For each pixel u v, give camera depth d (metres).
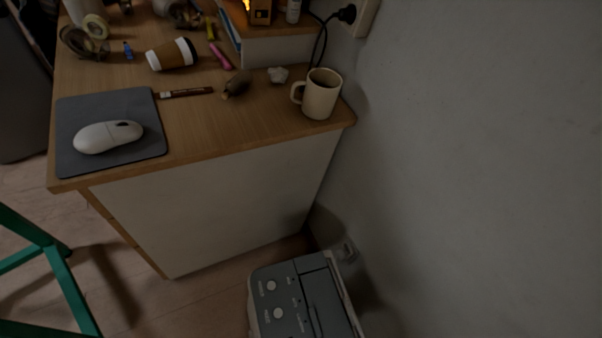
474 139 0.418
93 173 0.460
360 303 0.923
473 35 0.381
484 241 0.446
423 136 0.505
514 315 0.431
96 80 0.599
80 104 0.544
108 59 0.649
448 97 0.439
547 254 0.367
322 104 0.583
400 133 0.555
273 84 0.686
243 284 1.067
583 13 0.280
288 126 0.601
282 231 1.107
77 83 0.585
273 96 0.656
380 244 0.723
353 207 0.803
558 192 0.338
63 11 0.745
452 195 0.480
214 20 0.839
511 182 0.385
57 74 0.592
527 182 0.366
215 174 0.609
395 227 0.648
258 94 0.653
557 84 0.313
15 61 0.998
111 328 0.920
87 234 1.094
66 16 0.733
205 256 0.974
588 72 0.287
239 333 0.966
